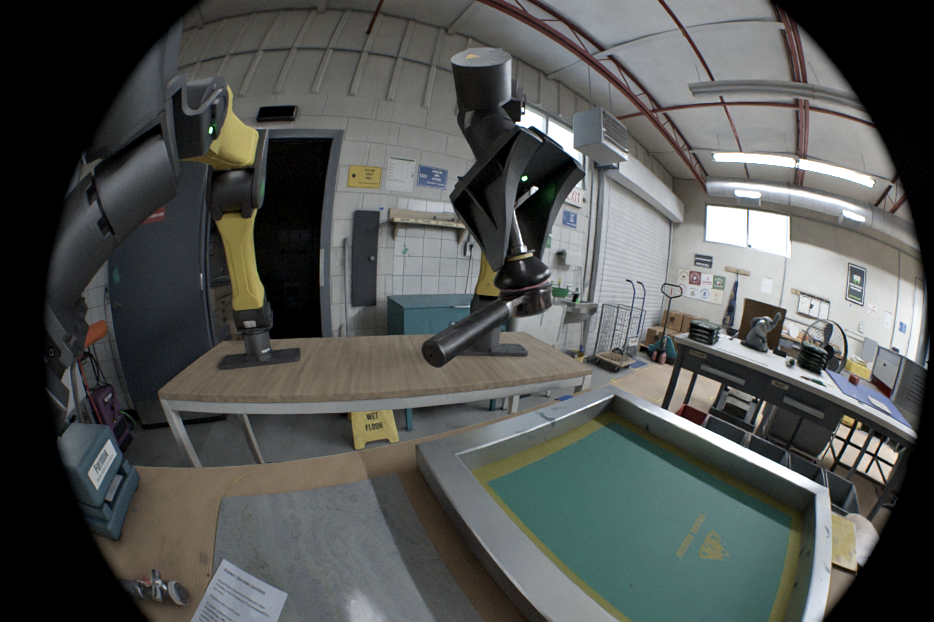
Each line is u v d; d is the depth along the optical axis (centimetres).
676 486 27.1
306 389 39.0
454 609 14.0
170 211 77.4
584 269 306.5
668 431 37.3
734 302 328.8
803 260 211.1
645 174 289.0
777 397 74.2
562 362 63.3
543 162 21.3
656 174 358.7
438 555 19.3
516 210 27.3
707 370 106.4
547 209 24.2
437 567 18.0
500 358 62.9
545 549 20.6
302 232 489.9
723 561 13.8
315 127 125.8
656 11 63.1
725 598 9.5
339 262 168.8
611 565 17.7
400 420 186.3
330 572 14.8
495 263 22.8
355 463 29.8
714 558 14.8
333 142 136.9
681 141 258.4
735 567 12.3
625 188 313.1
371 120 145.0
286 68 89.3
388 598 14.0
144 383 82.3
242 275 33.0
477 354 63.2
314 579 13.5
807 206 146.6
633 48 120.4
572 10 94.7
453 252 213.9
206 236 109.3
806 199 141.7
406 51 131.2
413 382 47.1
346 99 128.3
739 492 22.7
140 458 58.9
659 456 33.8
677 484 27.4
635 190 304.8
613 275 336.4
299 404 37.6
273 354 48.1
